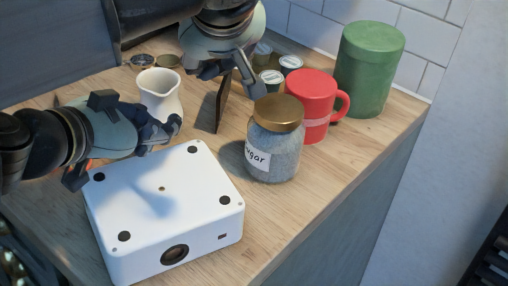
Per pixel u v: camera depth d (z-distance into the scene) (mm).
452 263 1047
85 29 286
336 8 924
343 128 817
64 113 478
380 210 1015
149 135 547
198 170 627
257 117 653
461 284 937
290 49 997
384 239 1149
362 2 882
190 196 593
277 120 642
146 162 631
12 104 287
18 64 274
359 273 1195
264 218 659
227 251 615
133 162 630
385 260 1182
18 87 282
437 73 852
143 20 310
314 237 720
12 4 254
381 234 1148
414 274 1139
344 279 1077
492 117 834
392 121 840
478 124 857
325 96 721
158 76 748
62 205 653
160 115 727
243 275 591
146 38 968
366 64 765
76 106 514
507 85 791
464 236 992
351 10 905
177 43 983
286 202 684
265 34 1036
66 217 639
